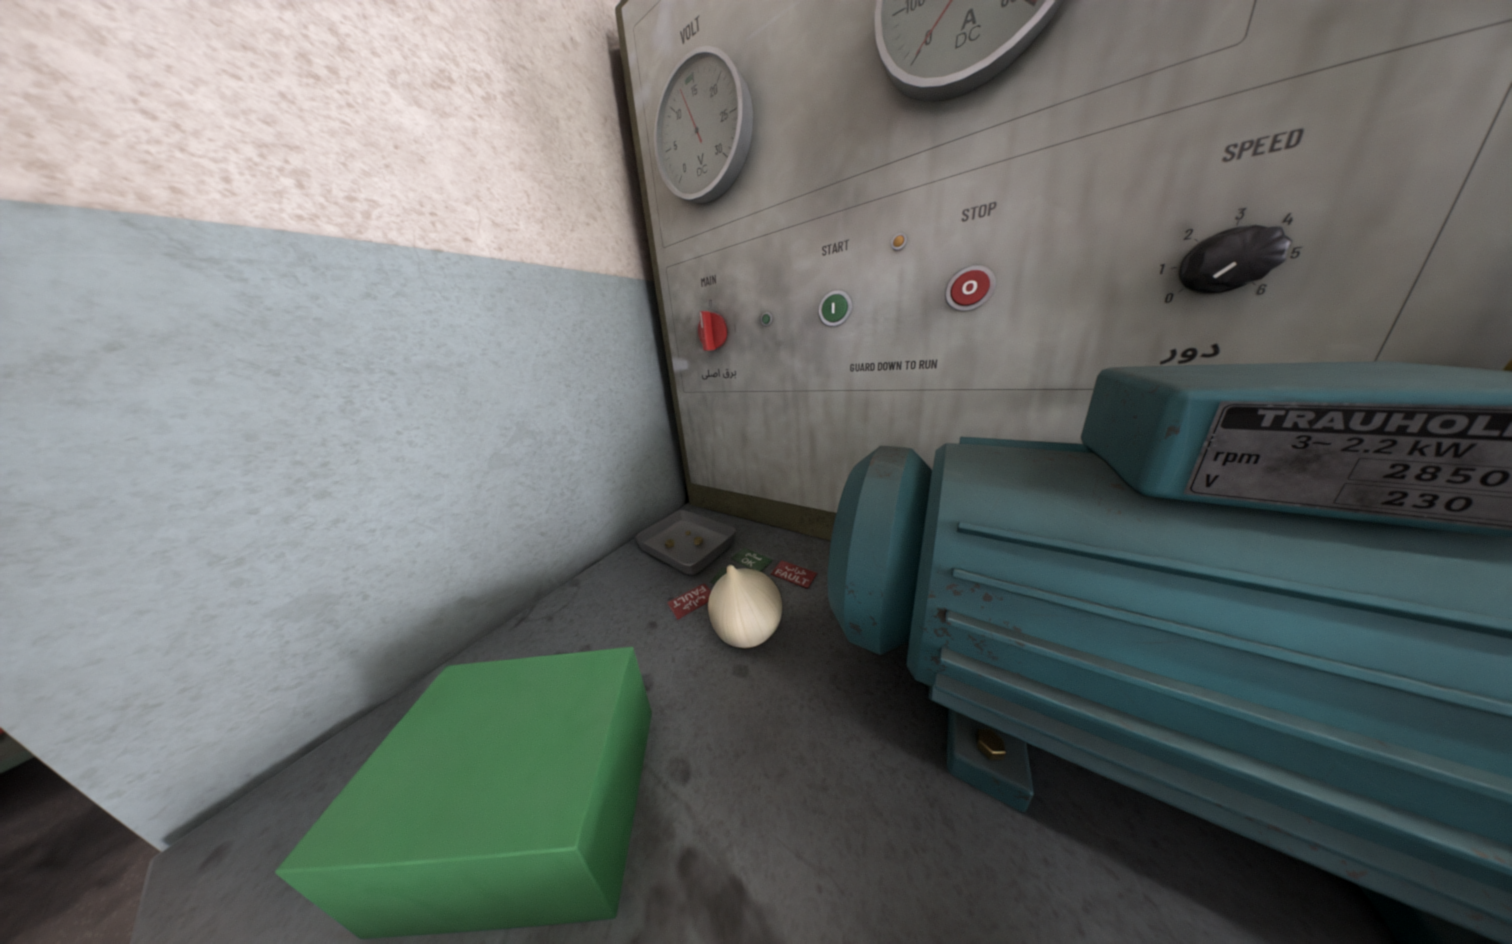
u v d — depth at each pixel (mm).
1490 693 87
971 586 158
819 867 166
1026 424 283
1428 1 140
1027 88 220
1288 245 175
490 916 148
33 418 152
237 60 189
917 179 269
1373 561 106
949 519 171
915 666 187
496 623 359
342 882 131
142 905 163
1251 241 181
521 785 152
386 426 269
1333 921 132
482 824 139
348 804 149
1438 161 152
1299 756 106
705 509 568
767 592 288
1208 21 174
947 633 164
